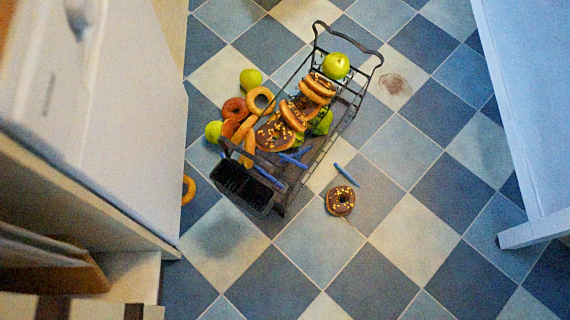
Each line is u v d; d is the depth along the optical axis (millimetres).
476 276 1142
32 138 413
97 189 580
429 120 1326
